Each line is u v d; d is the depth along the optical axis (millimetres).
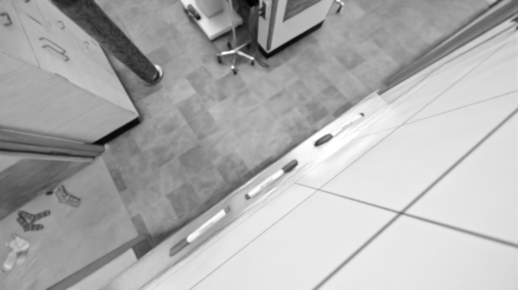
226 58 1556
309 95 1449
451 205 51
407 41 1592
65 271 1116
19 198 1130
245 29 1644
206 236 234
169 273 197
